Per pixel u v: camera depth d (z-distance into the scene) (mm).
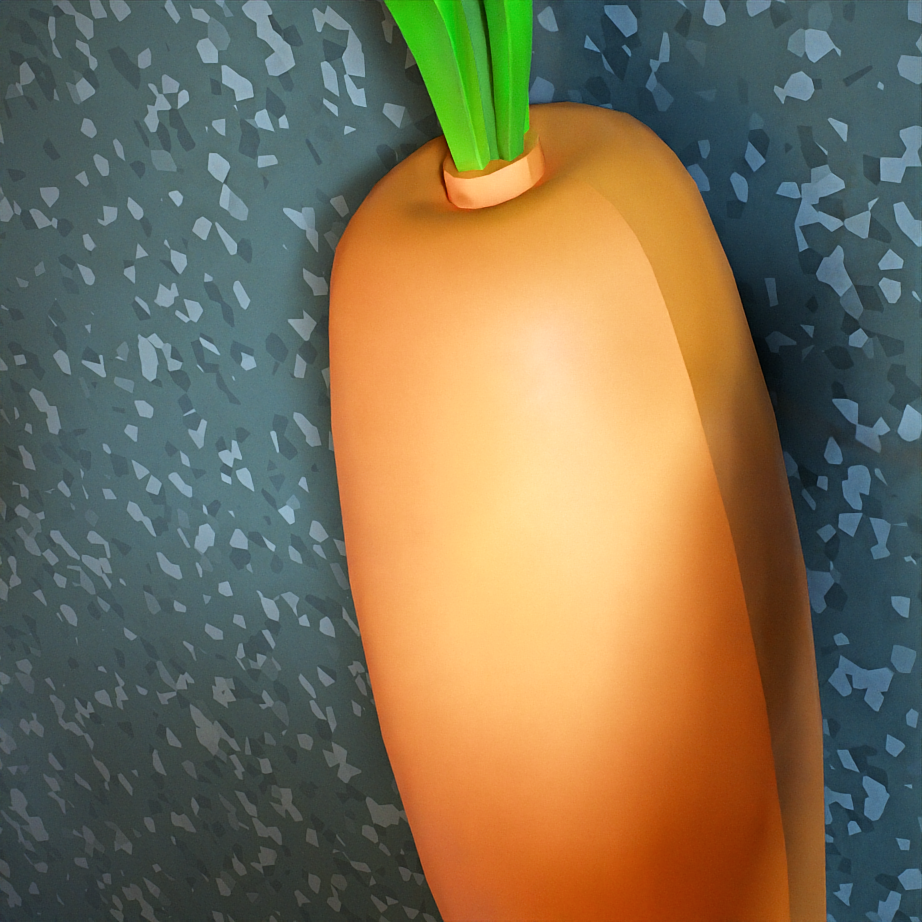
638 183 168
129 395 244
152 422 244
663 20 182
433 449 165
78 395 249
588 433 163
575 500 164
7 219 240
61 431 254
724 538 169
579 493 164
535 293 162
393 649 175
